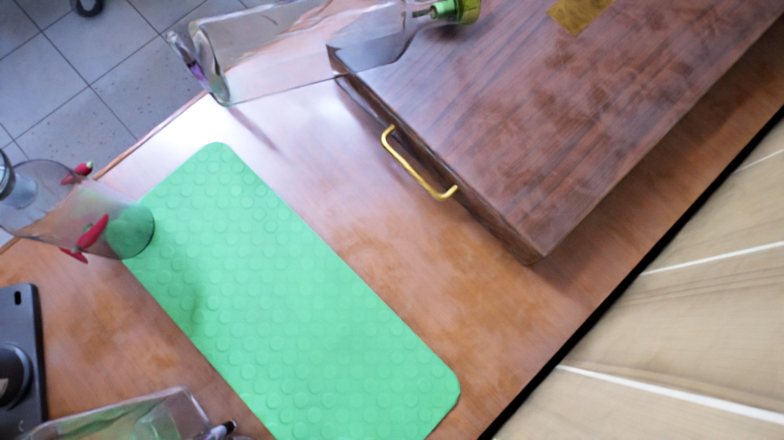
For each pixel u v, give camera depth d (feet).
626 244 1.631
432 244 1.625
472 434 1.469
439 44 1.578
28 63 5.106
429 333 1.548
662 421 0.879
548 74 1.552
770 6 1.629
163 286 1.567
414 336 1.532
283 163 1.697
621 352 1.265
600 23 1.605
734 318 0.966
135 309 1.560
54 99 4.997
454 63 1.559
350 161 1.702
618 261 1.615
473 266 1.606
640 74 1.555
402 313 1.564
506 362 1.526
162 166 1.690
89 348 1.526
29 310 1.523
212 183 1.662
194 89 5.042
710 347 0.950
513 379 1.513
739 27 1.606
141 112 4.966
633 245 1.630
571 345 1.634
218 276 1.577
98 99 5.001
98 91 5.026
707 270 1.253
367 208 1.656
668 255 1.591
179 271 1.580
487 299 1.578
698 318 1.084
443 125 1.501
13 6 5.291
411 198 1.667
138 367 1.512
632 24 1.605
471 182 1.452
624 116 1.515
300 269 1.585
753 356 0.823
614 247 1.628
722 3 1.630
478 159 1.472
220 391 1.496
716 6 1.627
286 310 1.550
